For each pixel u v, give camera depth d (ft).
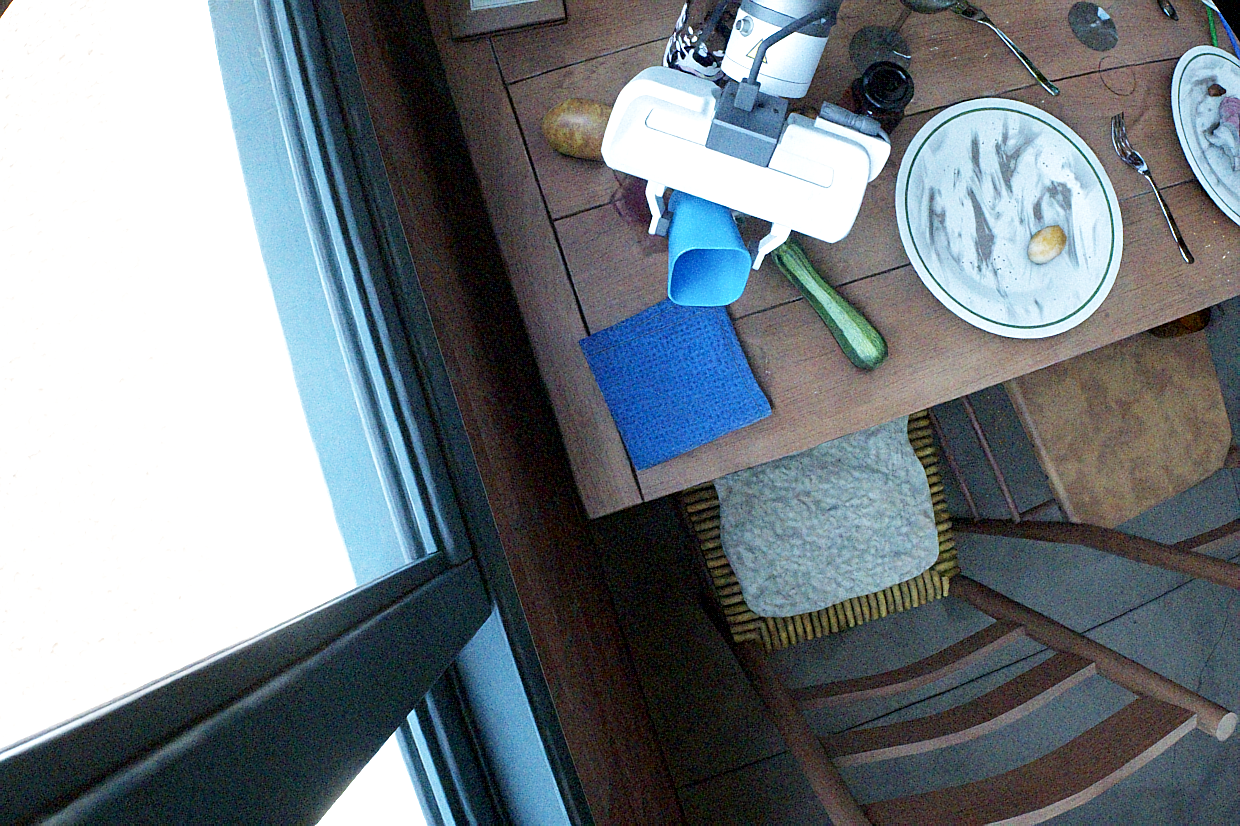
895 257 2.147
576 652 2.033
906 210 2.080
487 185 2.160
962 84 2.185
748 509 2.954
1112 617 4.502
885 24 2.198
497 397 2.177
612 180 2.161
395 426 1.139
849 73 2.185
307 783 0.489
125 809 0.309
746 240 2.149
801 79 1.332
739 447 2.110
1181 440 3.084
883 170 2.164
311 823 0.473
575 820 1.263
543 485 2.650
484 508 1.373
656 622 4.503
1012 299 2.097
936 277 2.070
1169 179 2.169
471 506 1.299
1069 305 2.070
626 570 4.524
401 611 0.814
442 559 1.134
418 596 0.896
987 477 4.560
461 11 2.155
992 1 2.207
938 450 4.572
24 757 0.277
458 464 1.304
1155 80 2.193
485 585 1.289
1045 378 3.102
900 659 4.488
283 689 0.506
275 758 0.461
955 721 2.095
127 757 0.350
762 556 2.946
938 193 2.133
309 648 0.609
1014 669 4.480
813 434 2.113
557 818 1.262
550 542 2.340
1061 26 2.203
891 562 2.975
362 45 1.688
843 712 4.466
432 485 1.161
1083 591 4.513
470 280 2.462
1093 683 4.473
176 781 0.356
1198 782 4.417
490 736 1.272
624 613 4.505
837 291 2.140
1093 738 1.752
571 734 1.509
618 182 2.160
